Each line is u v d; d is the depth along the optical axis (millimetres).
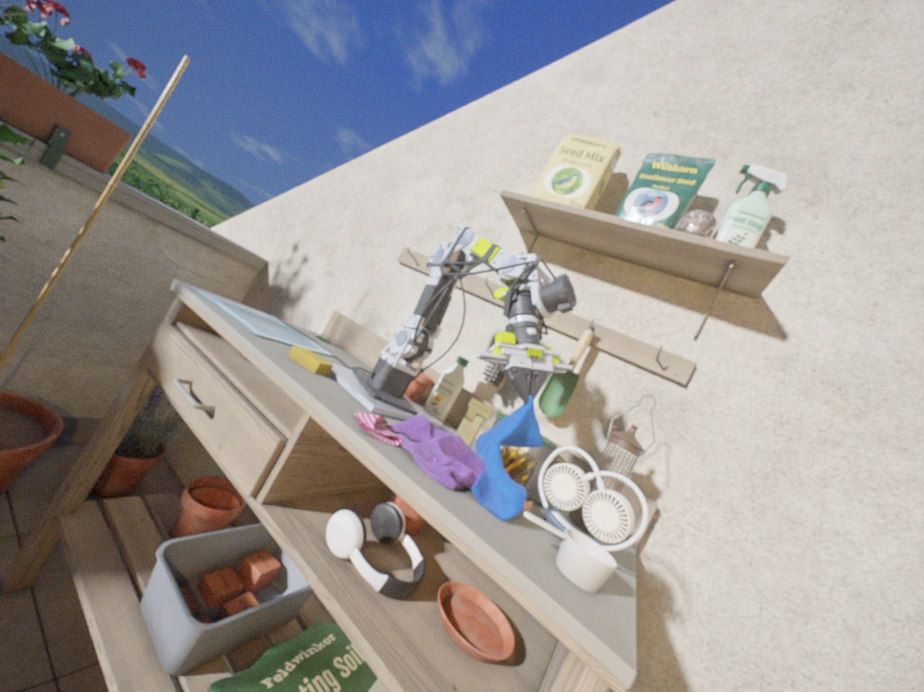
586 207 1009
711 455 834
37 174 1150
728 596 761
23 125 1107
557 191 1041
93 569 866
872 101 897
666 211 902
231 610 880
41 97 1109
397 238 1444
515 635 699
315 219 1704
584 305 1054
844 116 913
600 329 999
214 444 747
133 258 1397
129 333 1481
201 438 794
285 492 710
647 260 969
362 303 1428
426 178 1468
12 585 936
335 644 856
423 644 565
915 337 753
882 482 717
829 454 756
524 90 1375
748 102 1017
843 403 768
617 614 460
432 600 669
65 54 1112
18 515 1129
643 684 780
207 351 874
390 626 564
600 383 978
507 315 723
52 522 944
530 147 1290
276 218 1844
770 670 711
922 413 721
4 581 943
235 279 1711
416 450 607
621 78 1210
